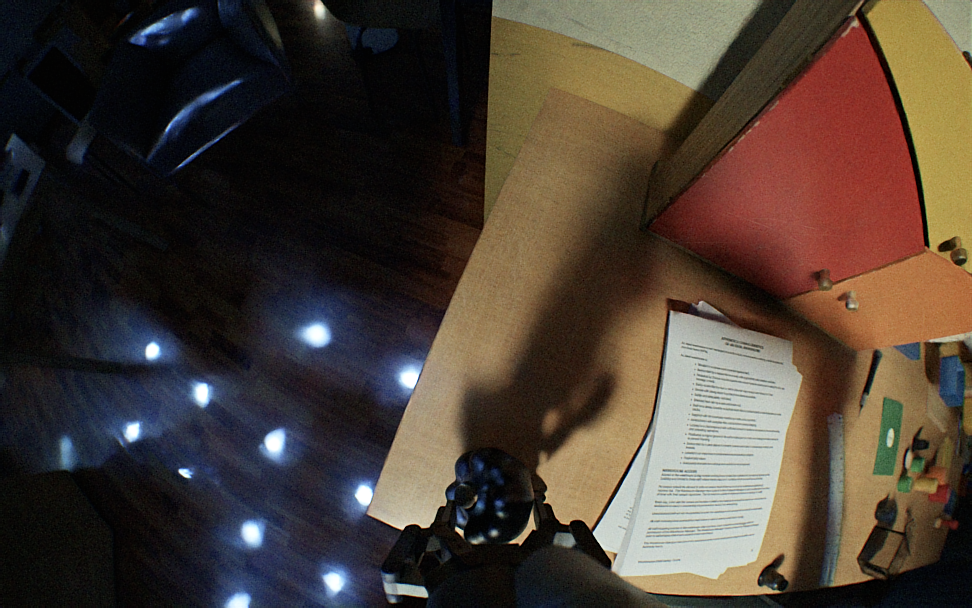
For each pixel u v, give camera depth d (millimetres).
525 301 340
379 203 1173
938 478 264
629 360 332
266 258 1102
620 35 295
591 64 352
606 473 305
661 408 302
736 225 262
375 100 1289
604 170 382
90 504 711
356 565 884
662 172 337
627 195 376
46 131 1260
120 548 715
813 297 289
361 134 1242
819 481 307
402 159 1221
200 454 914
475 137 1261
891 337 251
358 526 921
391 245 1140
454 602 105
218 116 822
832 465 309
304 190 1172
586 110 403
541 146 384
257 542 861
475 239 1161
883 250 170
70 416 827
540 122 393
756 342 323
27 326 869
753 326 350
